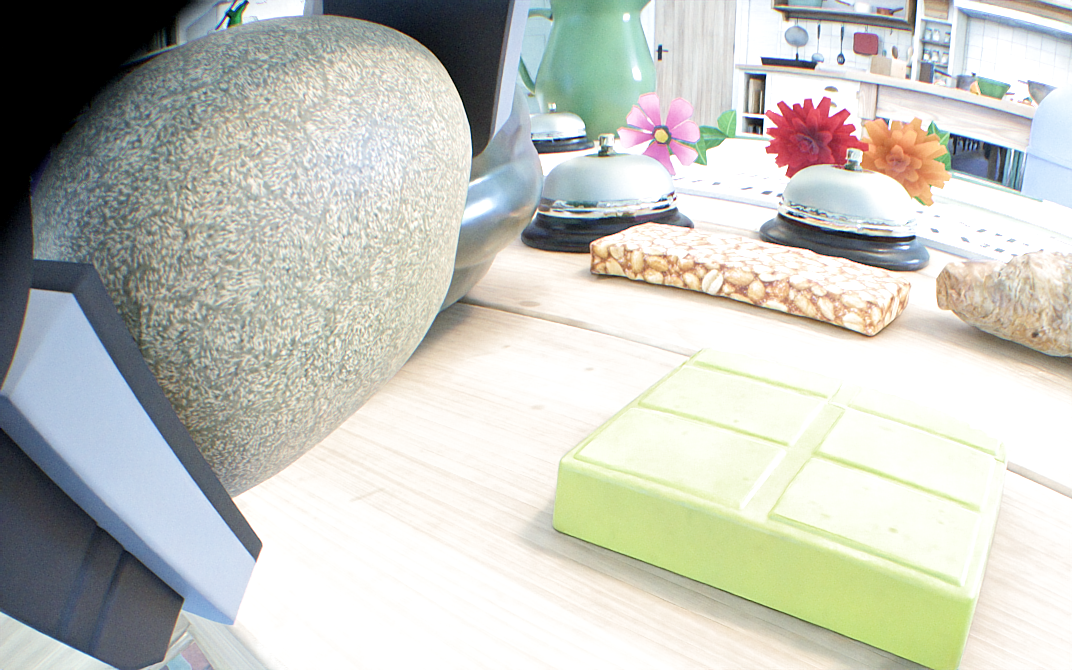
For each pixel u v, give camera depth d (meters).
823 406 0.148
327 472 0.155
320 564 0.131
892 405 0.149
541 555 0.134
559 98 0.592
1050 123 1.550
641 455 0.129
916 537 0.115
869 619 0.117
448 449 0.161
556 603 0.125
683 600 0.126
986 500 0.126
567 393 0.181
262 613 0.121
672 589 0.128
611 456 0.129
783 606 0.123
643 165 0.274
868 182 0.267
